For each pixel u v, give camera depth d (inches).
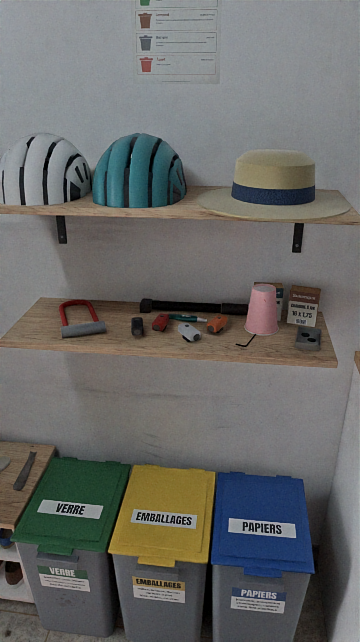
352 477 53.88
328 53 43.08
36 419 65.75
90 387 62.31
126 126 47.94
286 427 61.39
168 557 51.03
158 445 65.14
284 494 58.66
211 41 43.75
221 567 50.89
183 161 48.77
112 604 58.87
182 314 53.13
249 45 43.57
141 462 66.82
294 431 61.51
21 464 63.17
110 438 65.62
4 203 42.03
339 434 60.90
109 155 41.27
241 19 42.74
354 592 49.69
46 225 53.47
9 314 59.03
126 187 39.88
